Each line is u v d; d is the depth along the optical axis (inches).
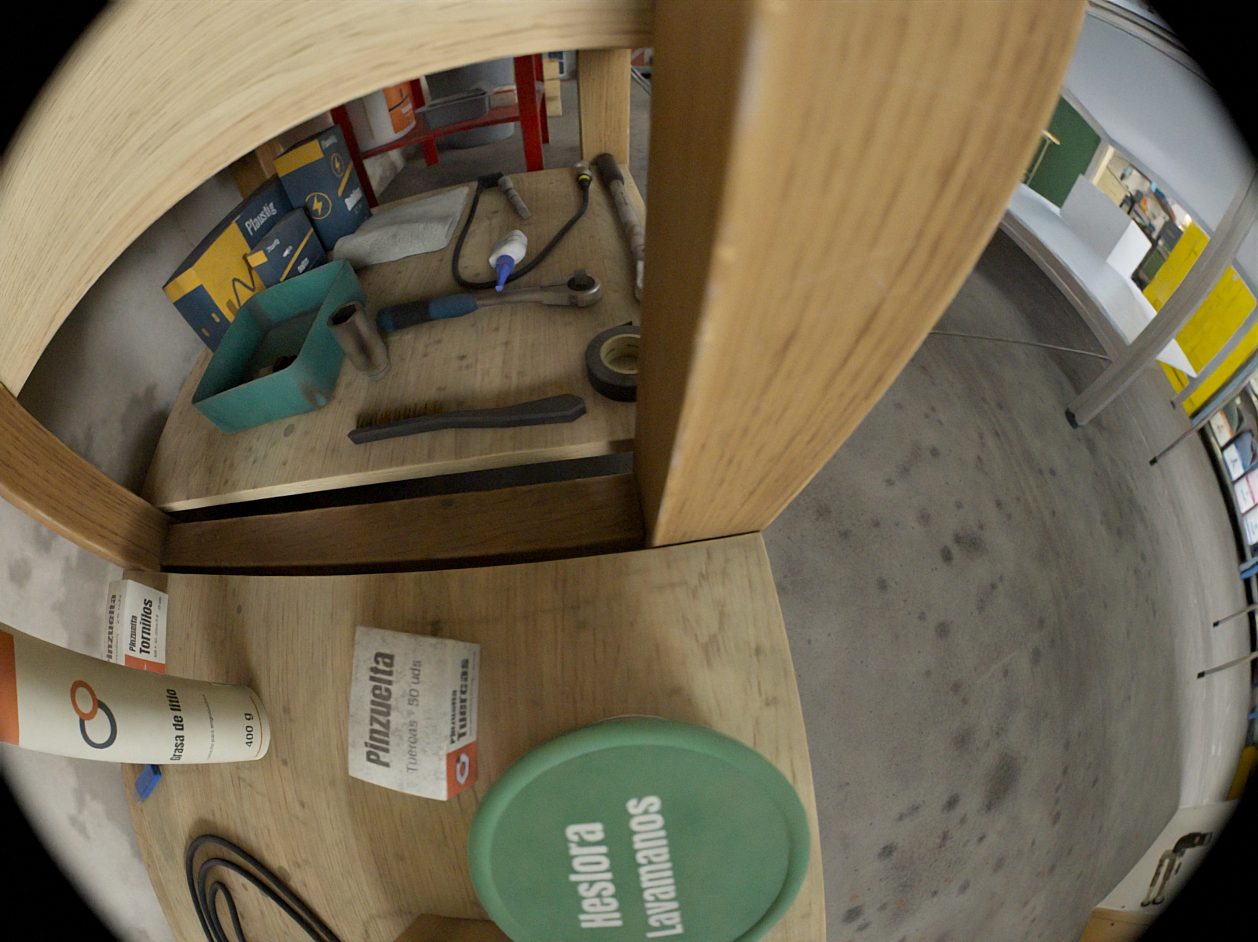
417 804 5.57
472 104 20.27
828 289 2.83
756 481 6.21
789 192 2.05
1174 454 18.84
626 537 9.49
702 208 2.54
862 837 8.97
